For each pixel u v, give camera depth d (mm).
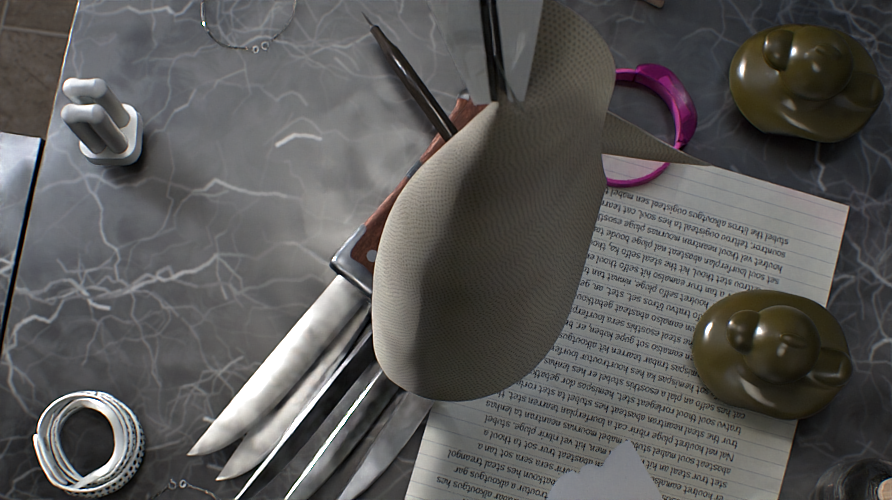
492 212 478
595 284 857
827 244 862
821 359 802
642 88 879
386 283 579
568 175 506
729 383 810
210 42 883
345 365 818
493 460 838
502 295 542
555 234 540
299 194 866
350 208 864
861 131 875
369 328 851
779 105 837
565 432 841
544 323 589
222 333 850
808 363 772
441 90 878
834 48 796
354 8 887
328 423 841
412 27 885
